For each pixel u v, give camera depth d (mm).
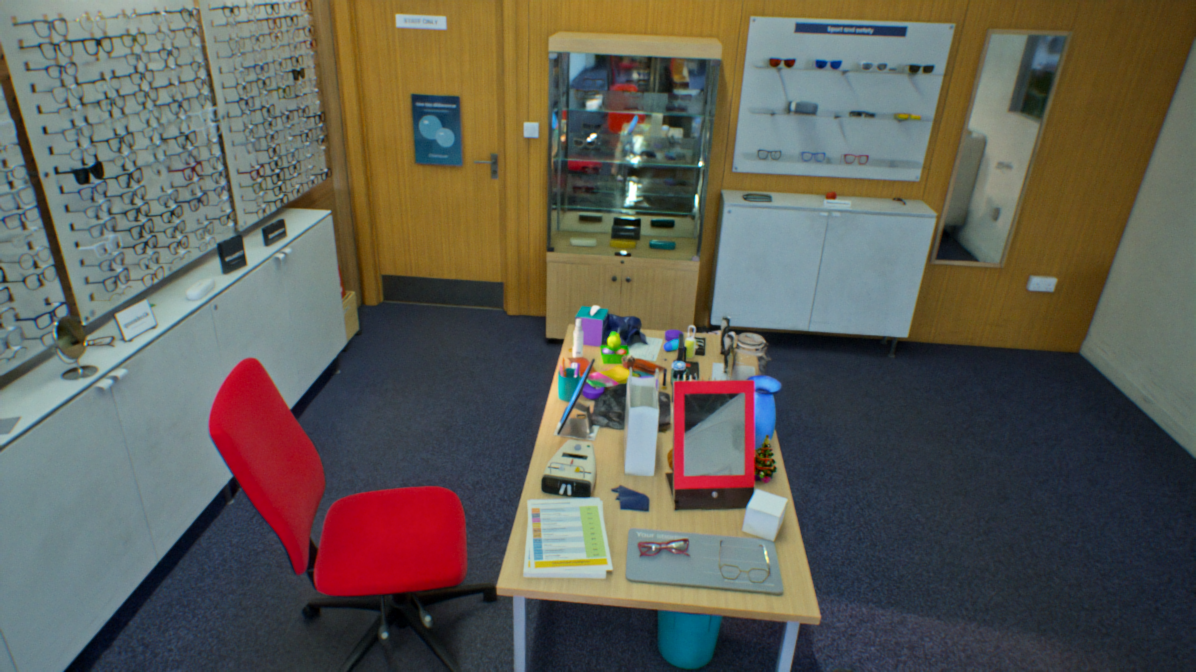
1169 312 4185
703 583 1948
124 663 2567
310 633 2701
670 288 4555
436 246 5136
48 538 2238
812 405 4252
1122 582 3080
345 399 4138
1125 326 4549
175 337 2768
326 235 3998
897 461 3787
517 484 3511
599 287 4593
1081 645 2779
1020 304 4875
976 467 3765
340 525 2536
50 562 2253
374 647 2654
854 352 4873
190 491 2932
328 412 4013
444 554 2429
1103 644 2787
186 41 3015
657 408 2307
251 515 3257
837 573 3061
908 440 3963
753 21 4269
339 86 4661
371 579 2323
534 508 2182
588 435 2557
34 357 2484
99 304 2634
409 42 4585
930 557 3167
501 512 3328
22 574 2154
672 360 3080
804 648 2715
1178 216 4172
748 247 4558
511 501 3398
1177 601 2998
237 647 2637
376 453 3694
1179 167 4193
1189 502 3575
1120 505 3534
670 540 2049
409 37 4573
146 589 2864
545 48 4460
